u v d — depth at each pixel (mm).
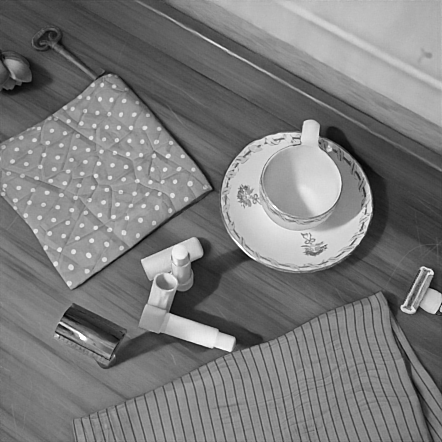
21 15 707
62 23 705
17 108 668
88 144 651
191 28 634
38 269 609
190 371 580
